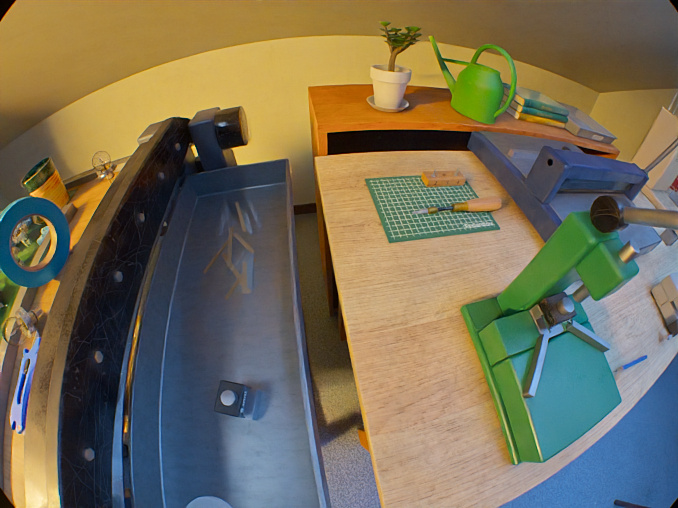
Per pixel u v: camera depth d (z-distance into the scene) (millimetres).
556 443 153
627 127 909
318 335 1125
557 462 172
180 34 578
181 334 334
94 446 120
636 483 461
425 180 436
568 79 980
